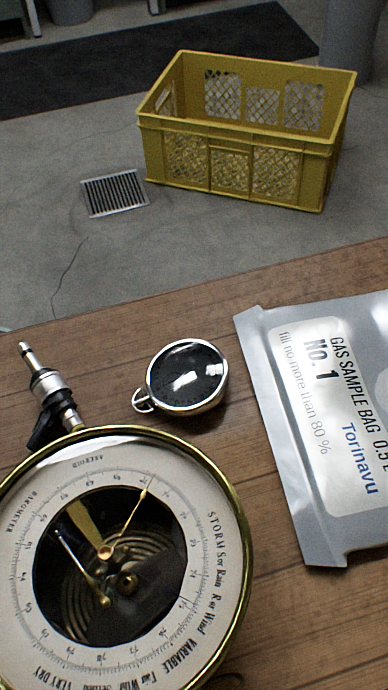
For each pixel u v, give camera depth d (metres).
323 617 0.265
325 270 0.397
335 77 1.760
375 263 0.399
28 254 1.683
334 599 0.269
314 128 1.996
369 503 0.284
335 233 1.672
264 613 0.267
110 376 0.352
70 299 1.567
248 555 0.237
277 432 0.317
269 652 0.257
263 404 0.329
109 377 0.352
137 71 2.288
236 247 1.657
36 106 2.167
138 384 0.348
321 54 2.110
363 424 0.313
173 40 2.428
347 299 0.370
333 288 0.387
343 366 0.336
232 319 0.375
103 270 1.628
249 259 1.625
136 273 1.614
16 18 2.477
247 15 2.534
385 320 0.358
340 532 0.279
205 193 1.812
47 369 0.334
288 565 0.279
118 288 1.582
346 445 0.303
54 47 2.444
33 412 0.339
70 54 2.399
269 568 0.279
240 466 0.312
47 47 2.449
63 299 1.568
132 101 2.162
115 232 1.722
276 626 0.263
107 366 0.357
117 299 1.558
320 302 0.369
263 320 0.363
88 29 2.541
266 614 0.267
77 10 2.514
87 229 1.737
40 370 0.332
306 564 0.274
